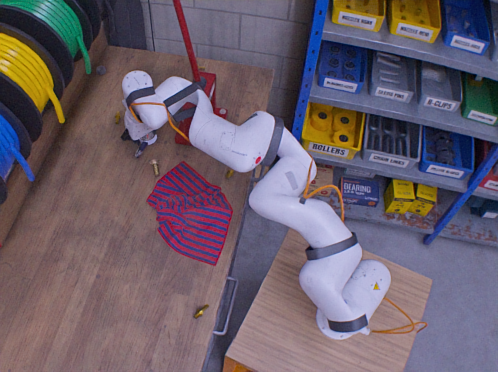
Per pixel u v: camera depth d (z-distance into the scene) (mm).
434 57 1212
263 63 2056
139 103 1058
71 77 937
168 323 1094
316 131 1847
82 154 1404
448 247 2037
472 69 1187
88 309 1129
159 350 1058
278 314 1194
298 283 1238
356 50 1620
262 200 907
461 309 1853
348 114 1821
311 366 1106
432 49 1218
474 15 1272
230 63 1572
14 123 763
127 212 1277
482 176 1540
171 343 1065
